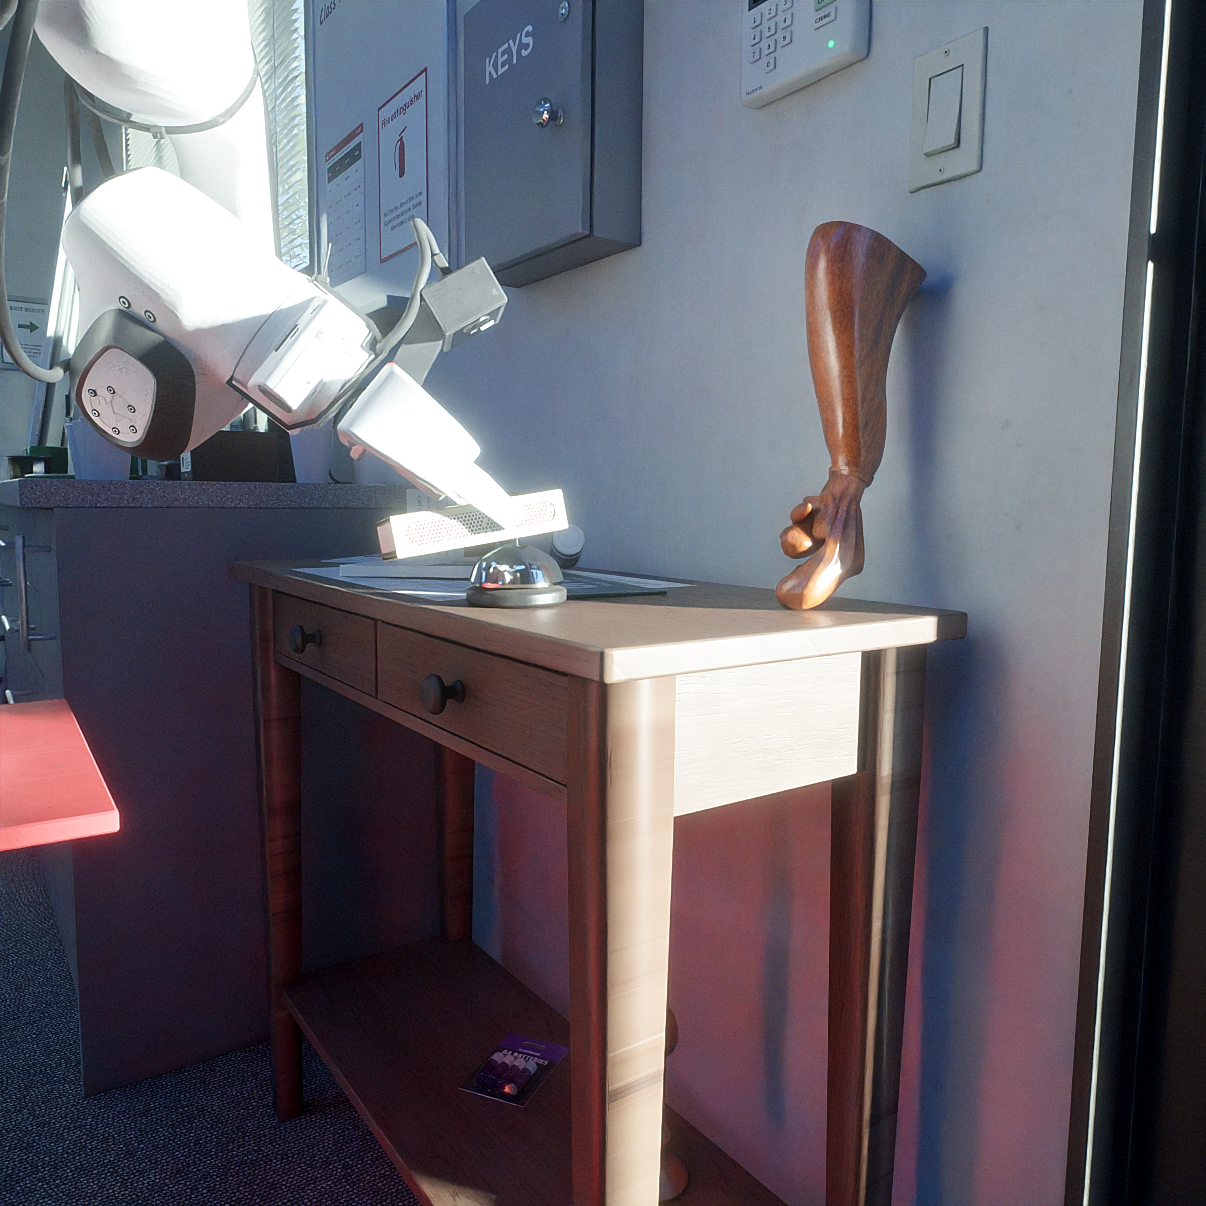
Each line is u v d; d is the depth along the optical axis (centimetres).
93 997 138.4
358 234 186.3
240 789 147.9
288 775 129.5
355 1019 124.6
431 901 169.2
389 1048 118.1
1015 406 76.8
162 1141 130.0
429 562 108.8
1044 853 76.8
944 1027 85.6
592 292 124.5
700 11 104.8
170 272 55.4
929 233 82.5
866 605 81.2
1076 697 73.9
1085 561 72.8
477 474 58.0
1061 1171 77.0
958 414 81.1
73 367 60.4
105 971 139.1
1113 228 69.8
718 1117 112.3
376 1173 124.2
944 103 79.9
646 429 116.7
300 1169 124.8
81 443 143.1
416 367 61.5
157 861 141.8
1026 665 77.2
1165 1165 75.7
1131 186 68.1
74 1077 144.1
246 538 145.0
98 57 48.3
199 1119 134.6
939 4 80.5
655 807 62.6
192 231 55.7
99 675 135.0
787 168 95.6
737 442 103.6
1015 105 75.5
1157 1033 75.6
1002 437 77.9
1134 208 67.9
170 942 144.0
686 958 115.7
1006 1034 80.5
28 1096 139.4
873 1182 81.5
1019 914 78.9
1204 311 70.1
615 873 61.2
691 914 114.4
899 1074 82.0
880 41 85.6
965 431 80.6
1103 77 69.8
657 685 61.7
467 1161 98.2
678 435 111.7
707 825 111.1
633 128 113.4
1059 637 74.8
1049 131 73.3
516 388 142.0
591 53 109.3
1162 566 71.8
